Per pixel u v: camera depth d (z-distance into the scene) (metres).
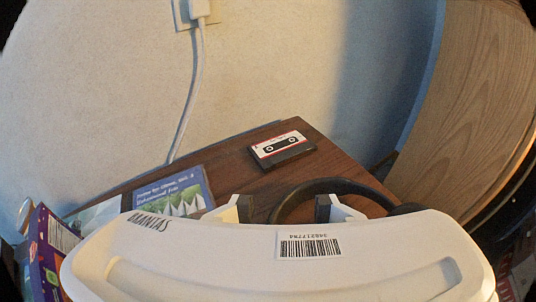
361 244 0.062
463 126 0.297
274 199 0.232
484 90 0.195
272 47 0.291
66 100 0.135
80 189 0.218
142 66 0.197
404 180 0.611
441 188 0.391
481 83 0.200
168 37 0.193
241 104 0.336
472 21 0.146
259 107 0.362
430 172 0.453
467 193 0.276
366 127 0.684
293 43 0.305
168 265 0.051
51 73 0.091
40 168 0.128
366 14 0.328
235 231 0.075
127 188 0.244
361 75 0.466
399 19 0.388
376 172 1.159
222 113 0.326
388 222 0.072
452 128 0.344
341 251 0.059
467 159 0.285
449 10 0.211
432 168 0.443
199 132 0.323
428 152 0.466
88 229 0.171
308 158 0.284
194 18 0.180
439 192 0.398
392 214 0.152
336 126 0.555
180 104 0.270
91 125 0.188
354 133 0.654
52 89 0.105
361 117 0.611
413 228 0.063
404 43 0.481
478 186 0.236
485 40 0.133
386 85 0.579
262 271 0.053
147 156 0.287
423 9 0.406
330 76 0.408
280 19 0.260
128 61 0.179
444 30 0.273
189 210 0.209
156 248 0.059
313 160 0.281
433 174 0.436
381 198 0.185
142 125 0.250
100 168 0.234
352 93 0.495
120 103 0.206
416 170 0.534
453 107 0.330
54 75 0.098
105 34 0.130
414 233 0.060
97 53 0.138
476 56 0.188
